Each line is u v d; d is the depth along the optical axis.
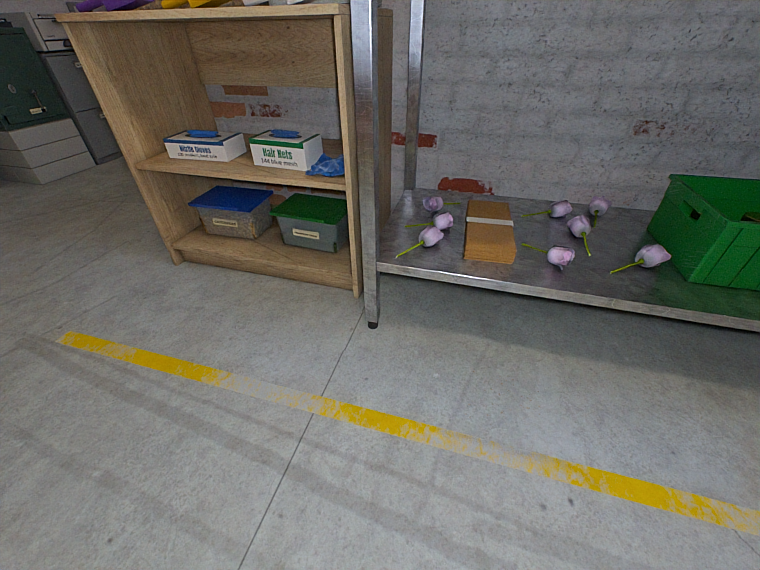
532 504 0.685
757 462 0.743
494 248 0.888
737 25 0.876
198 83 1.341
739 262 0.770
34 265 1.412
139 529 0.662
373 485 0.718
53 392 0.915
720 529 0.647
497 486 0.713
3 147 2.037
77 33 0.930
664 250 0.853
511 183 1.268
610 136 1.093
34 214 1.804
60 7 2.390
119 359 1.002
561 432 0.804
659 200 1.160
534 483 0.716
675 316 0.767
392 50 1.114
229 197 1.338
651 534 0.642
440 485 0.716
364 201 0.814
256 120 1.416
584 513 0.671
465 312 1.142
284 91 1.303
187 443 0.797
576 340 1.034
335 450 0.779
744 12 0.859
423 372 0.949
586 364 0.962
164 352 1.022
